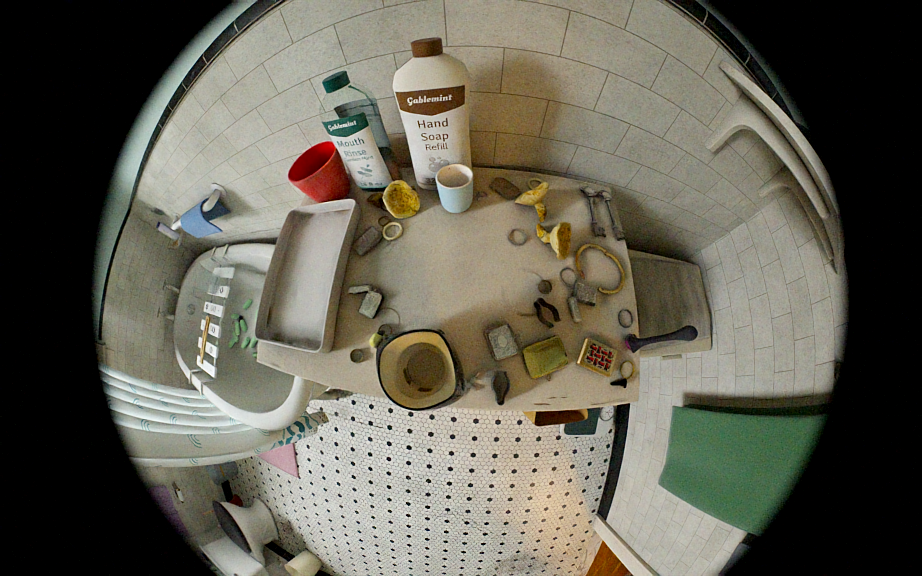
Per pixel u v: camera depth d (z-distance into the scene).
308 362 0.272
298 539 0.596
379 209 0.346
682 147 0.229
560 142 0.318
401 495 0.824
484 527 0.762
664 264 0.506
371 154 0.266
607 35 0.108
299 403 0.466
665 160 0.276
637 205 0.427
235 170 0.306
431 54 0.138
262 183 0.386
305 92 0.197
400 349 0.222
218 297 0.879
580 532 0.706
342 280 0.302
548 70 0.191
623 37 0.100
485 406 0.259
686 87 0.119
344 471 0.849
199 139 0.154
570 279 0.307
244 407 0.466
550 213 0.340
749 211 0.255
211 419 0.327
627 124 0.240
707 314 0.449
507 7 0.105
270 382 0.811
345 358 0.276
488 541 0.726
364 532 0.715
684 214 0.396
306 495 0.763
